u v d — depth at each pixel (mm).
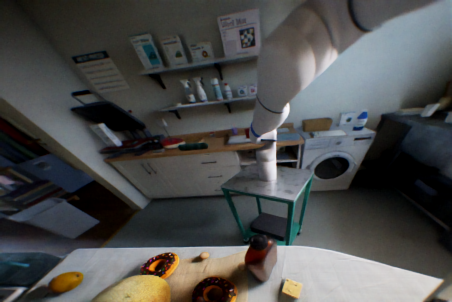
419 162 1929
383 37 1216
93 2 1126
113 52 1340
